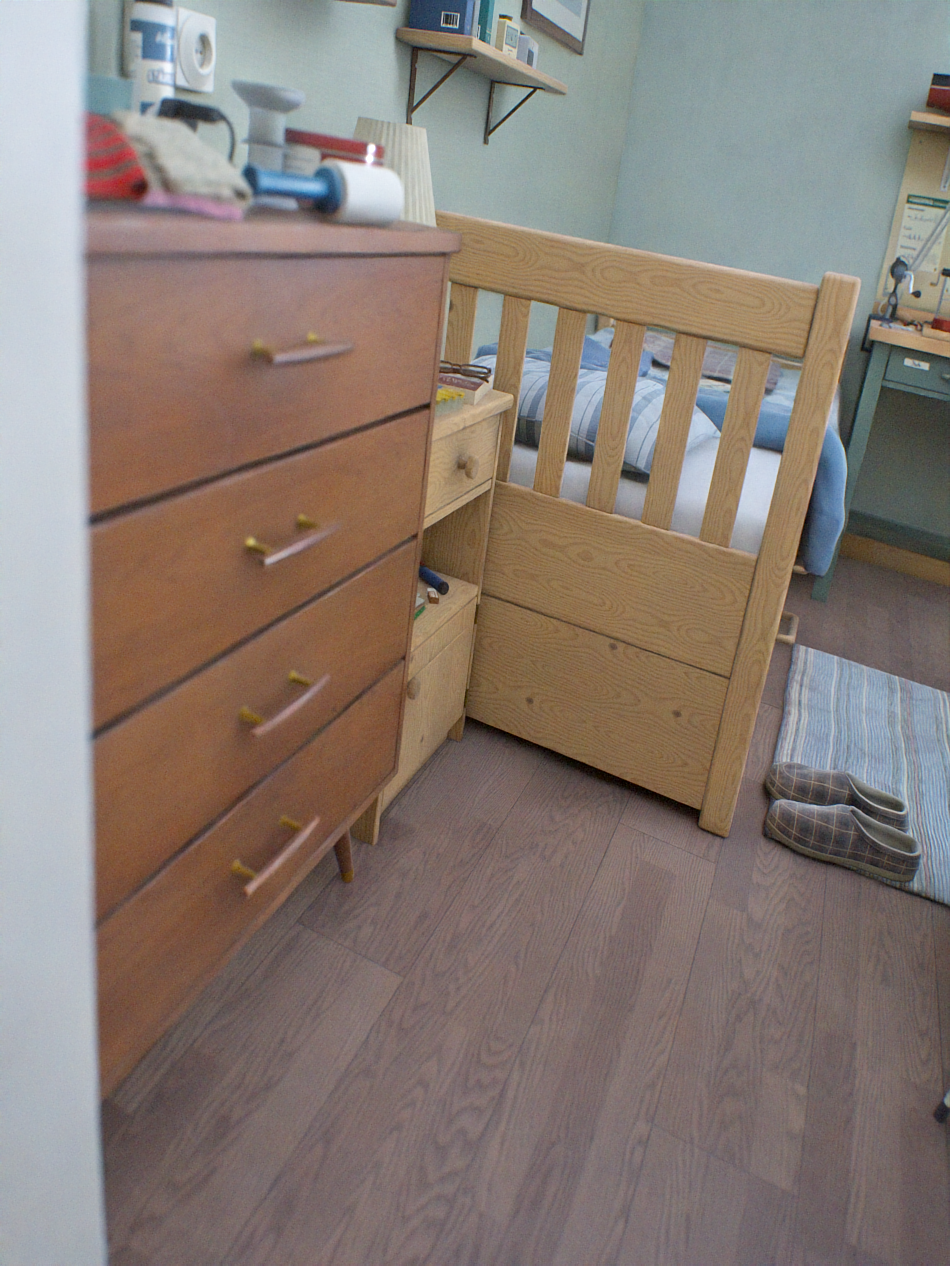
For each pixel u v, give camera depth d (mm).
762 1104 1258
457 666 1788
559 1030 1313
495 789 1798
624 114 3394
